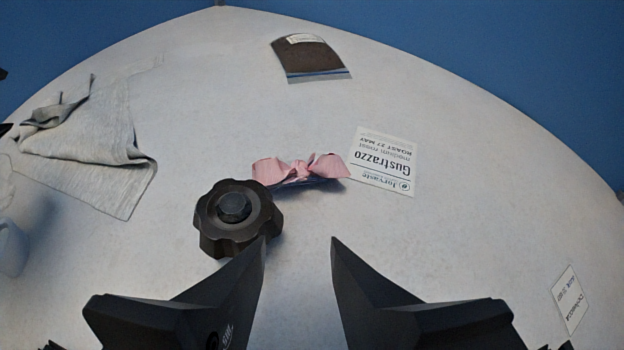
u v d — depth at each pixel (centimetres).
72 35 41.2
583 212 23.8
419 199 24.1
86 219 20.1
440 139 30.5
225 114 31.1
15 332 10.2
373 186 24.9
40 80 39.1
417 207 23.5
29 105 35.7
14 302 12.1
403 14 44.6
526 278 18.4
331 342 15.8
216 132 28.9
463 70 43.8
